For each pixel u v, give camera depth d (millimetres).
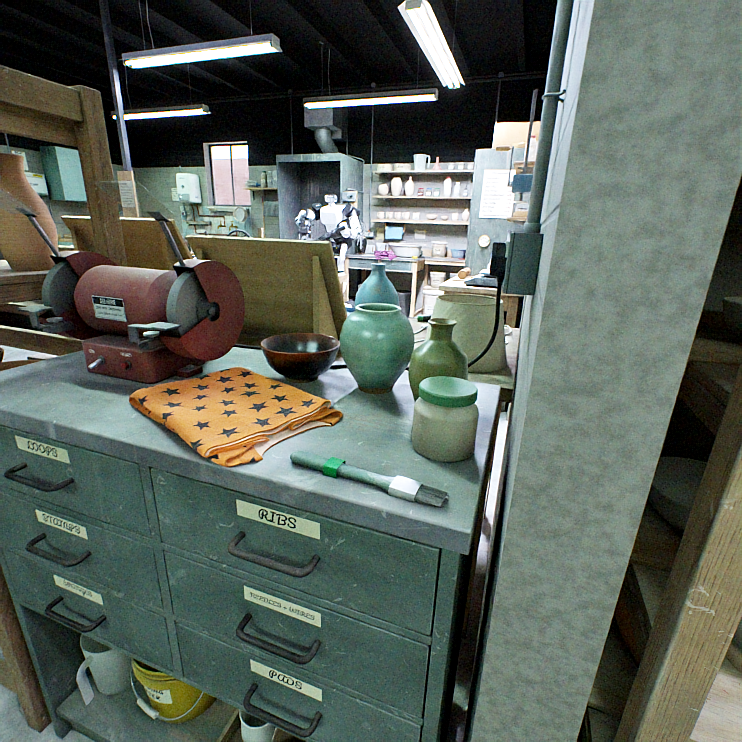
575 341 310
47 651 908
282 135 5799
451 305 1045
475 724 461
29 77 786
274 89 5650
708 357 594
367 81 5142
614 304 294
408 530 427
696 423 877
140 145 6649
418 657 495
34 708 959
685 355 288
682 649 402
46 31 4435
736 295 790
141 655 725
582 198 282
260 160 6020
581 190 280
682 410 879
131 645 726
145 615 681
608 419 318
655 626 443
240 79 5581
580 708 405
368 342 667
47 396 671
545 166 587
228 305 766
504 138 3370
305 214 3977
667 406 301
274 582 547
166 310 671
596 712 797
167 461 526
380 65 5018
